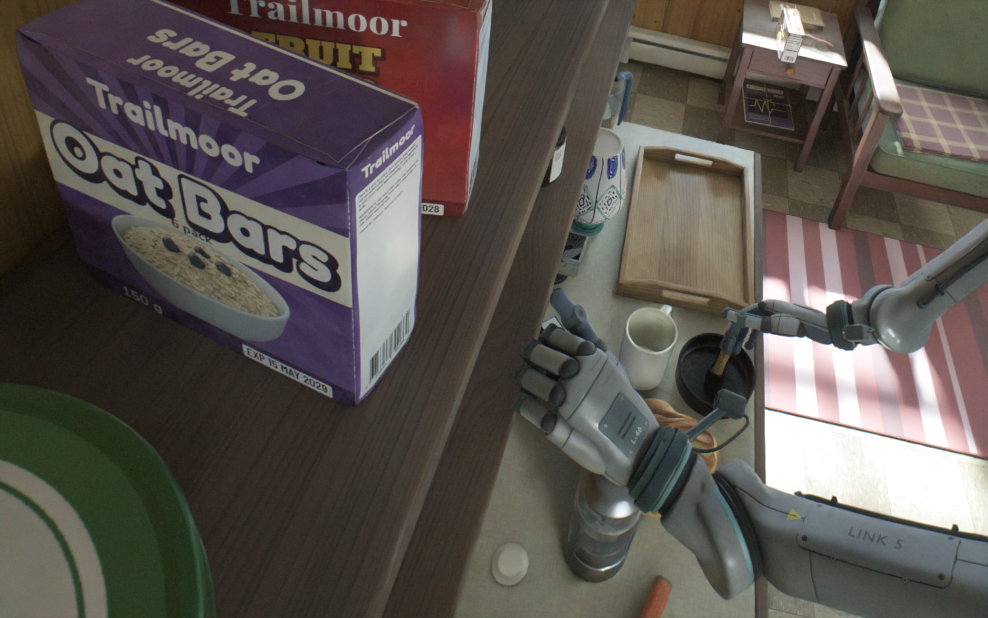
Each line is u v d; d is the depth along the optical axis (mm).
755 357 1183
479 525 554
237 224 267
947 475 2009
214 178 259
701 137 3075
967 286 917
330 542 261
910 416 2135
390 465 286
